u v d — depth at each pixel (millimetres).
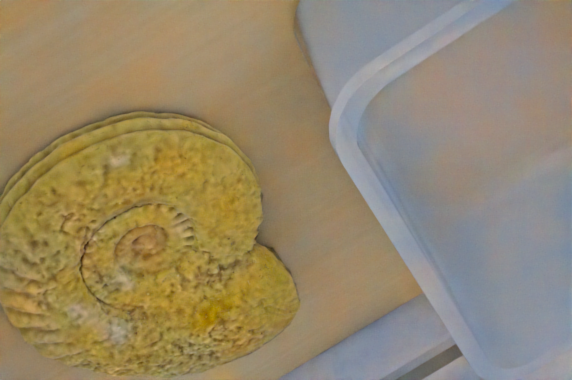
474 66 314
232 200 296
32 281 287
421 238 322
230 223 301
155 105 287
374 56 238
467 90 319
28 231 278
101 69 275
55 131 281
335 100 243
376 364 370
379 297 365
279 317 327
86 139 275
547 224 336
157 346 315
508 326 322
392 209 255
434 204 343
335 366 376
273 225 328
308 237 337
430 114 319
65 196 275
